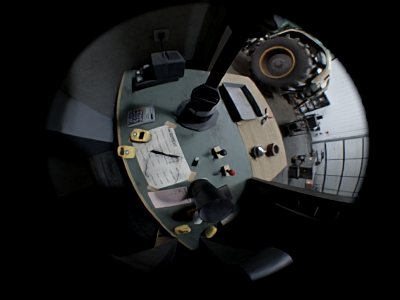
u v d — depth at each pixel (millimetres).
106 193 784
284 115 2294
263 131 516
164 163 342
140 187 295
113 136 766
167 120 368
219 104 449
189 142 382
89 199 569
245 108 494
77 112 225
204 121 394
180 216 316
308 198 121
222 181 397
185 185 351
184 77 420
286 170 1955
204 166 385
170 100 382
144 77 303
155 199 302
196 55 421
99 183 771
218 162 404
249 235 612
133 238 654
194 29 174
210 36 223
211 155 400
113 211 735
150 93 357
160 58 238
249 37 68
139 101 338
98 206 623
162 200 311
